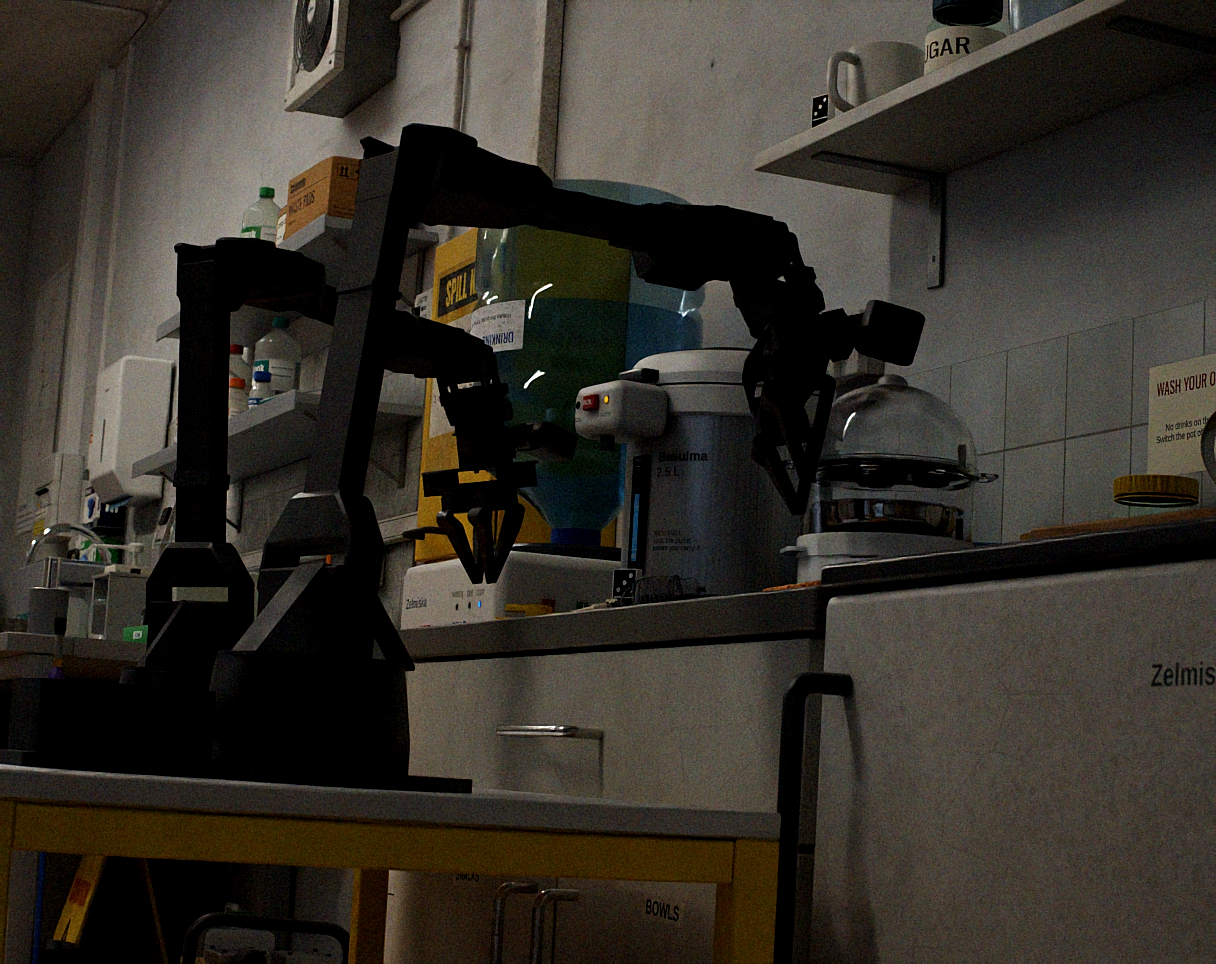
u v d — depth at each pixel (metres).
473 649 2.048
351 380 1.494
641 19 3.132
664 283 1.750
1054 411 2.110
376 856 1.238
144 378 5.464
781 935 1.328
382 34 4.137
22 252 7.864
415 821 1.247
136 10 6.224
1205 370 1.911
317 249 3.911
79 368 6.580
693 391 2.106
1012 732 1.205
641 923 1.685
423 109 3.970
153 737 1.371
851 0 2.583
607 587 2.438
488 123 3.655
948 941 1.237
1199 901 1.048
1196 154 1.972
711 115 2.892
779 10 2.748
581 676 1.836
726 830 1.308
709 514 2.087
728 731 1.592
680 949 1.622
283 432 4.035
